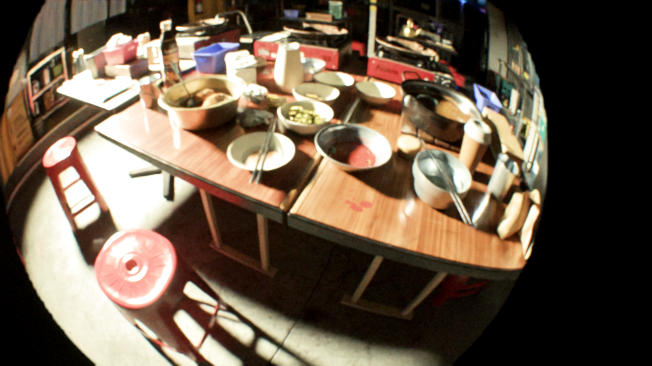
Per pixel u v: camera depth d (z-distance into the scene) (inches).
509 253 10.29
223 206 56.32
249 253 46.50
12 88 39.27
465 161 17.45
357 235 14.66
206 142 22.96
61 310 25.48
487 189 16.50
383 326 32.08
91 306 31.25
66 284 32.96
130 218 52.12
